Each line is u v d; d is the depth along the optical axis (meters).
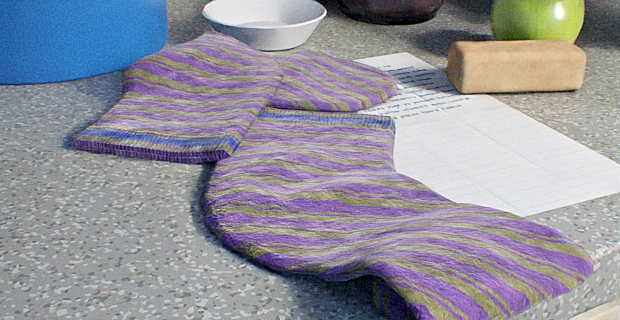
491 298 0.348
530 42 0.595
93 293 0.372
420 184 0.440
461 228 0.386
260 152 0.478
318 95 0.561
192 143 0.492
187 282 0.380
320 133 0.508
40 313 0.358
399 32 0.708
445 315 0.336
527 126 0.538
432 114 0.553
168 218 0.430
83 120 0.537
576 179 0.474
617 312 0.439
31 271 0.386
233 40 0.622
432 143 0.513
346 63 0.617
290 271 0.383
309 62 0.607
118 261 0.395
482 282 0.350
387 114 0.551
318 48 0.668
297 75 0.585
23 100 0.565
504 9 0.616
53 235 0.414
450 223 0.393
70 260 0.395
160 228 0.422
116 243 0.409
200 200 0.444
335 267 0.371
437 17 0.748
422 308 0.334
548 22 0.603
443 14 0.756
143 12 0.620
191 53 0.579
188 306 0.365
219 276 0.385
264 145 0.492
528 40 0.610
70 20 0.580
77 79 0.599
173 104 0.543
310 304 0.367
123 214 0.433
